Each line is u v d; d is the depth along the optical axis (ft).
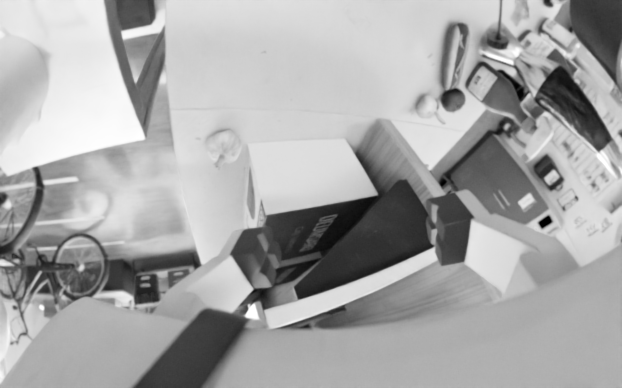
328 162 1.330
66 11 0.447
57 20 0.445
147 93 1.248
